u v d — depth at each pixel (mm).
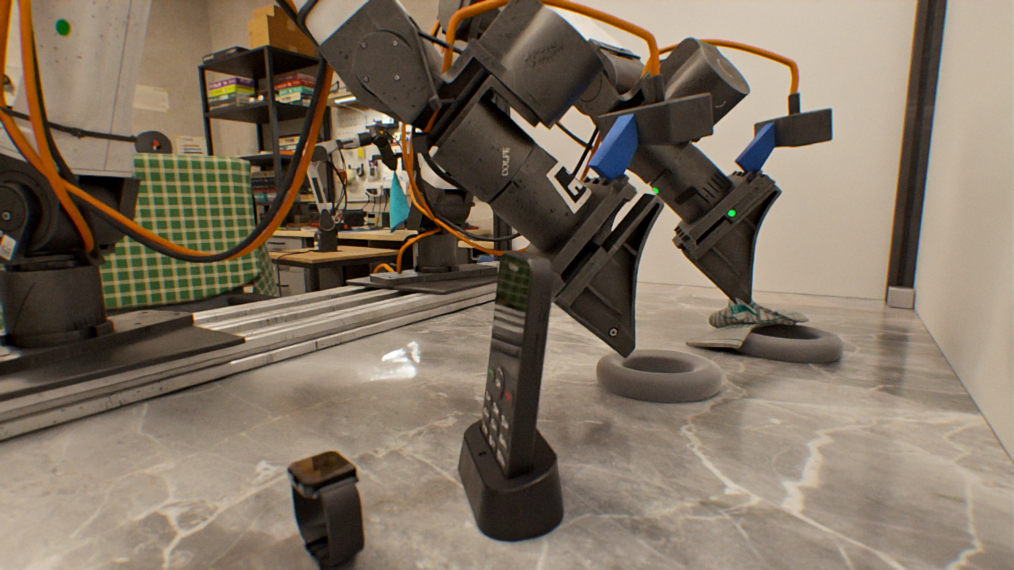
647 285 927
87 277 409
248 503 261
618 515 248
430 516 249
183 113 3814
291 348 507
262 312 622
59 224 369
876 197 755
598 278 365
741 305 507
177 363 419
